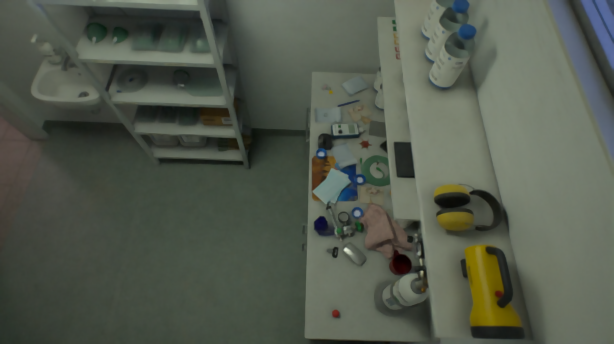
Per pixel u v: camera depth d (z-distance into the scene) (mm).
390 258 1635
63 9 1862
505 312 786
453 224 918
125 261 2450
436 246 956
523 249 915
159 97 2056
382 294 1511
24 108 2617
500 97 1050
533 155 890
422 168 1062
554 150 816
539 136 870
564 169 783
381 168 1844
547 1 843
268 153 2865
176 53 1764
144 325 2274
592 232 701
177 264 2451
